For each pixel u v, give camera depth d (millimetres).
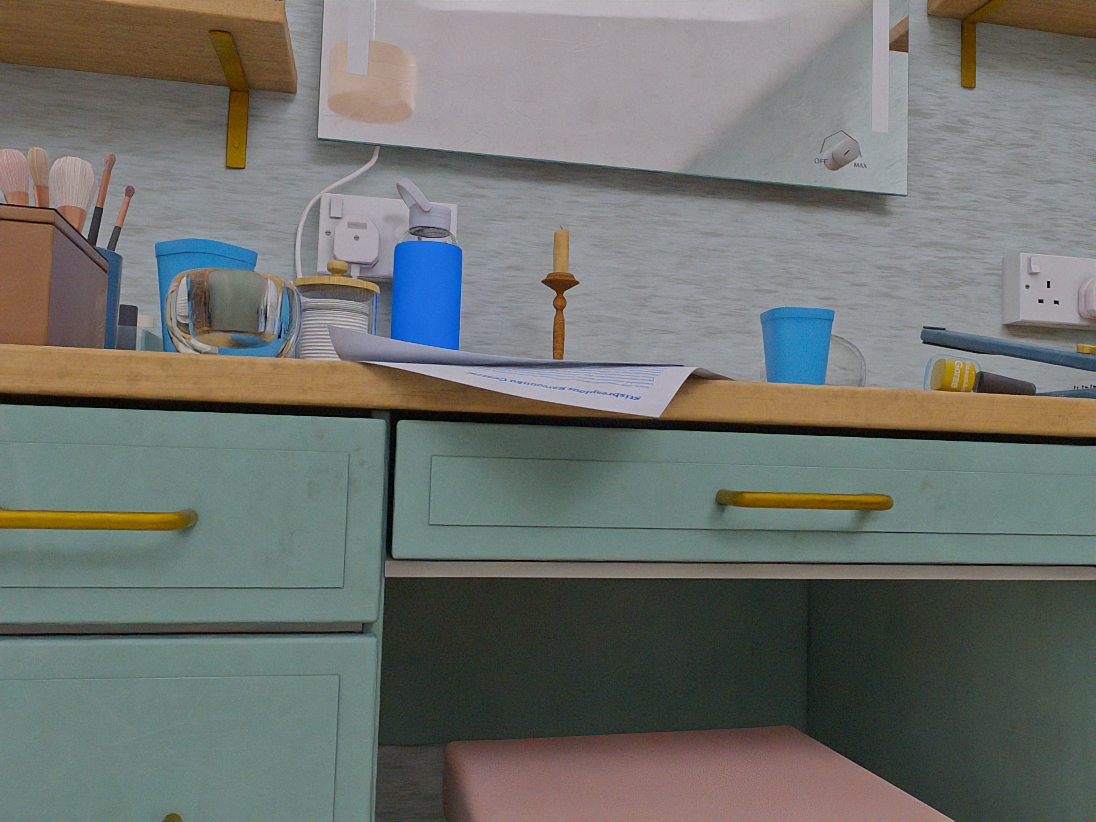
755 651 1033
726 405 551
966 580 776
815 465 565
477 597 974
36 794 467
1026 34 1179
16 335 493
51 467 477
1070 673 659
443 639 964
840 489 566
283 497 499
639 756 785
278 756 492
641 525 539
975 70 1154
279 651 496
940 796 798
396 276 901
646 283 1057
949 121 1149
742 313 1079
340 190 993
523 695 978
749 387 555
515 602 982
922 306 1128
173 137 961
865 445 573
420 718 955
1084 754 643
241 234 970
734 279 1080
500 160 1030
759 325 1083
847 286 1109
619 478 538
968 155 1152
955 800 778
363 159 1000
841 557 565
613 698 997
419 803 976
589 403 462
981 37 1165
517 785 707
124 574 481
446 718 961
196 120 967
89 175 744
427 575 532
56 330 516
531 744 809
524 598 984
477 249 1020
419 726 955
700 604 1023
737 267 1081
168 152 959
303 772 494
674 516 543
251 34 846
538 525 527
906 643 857
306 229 984
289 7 992
